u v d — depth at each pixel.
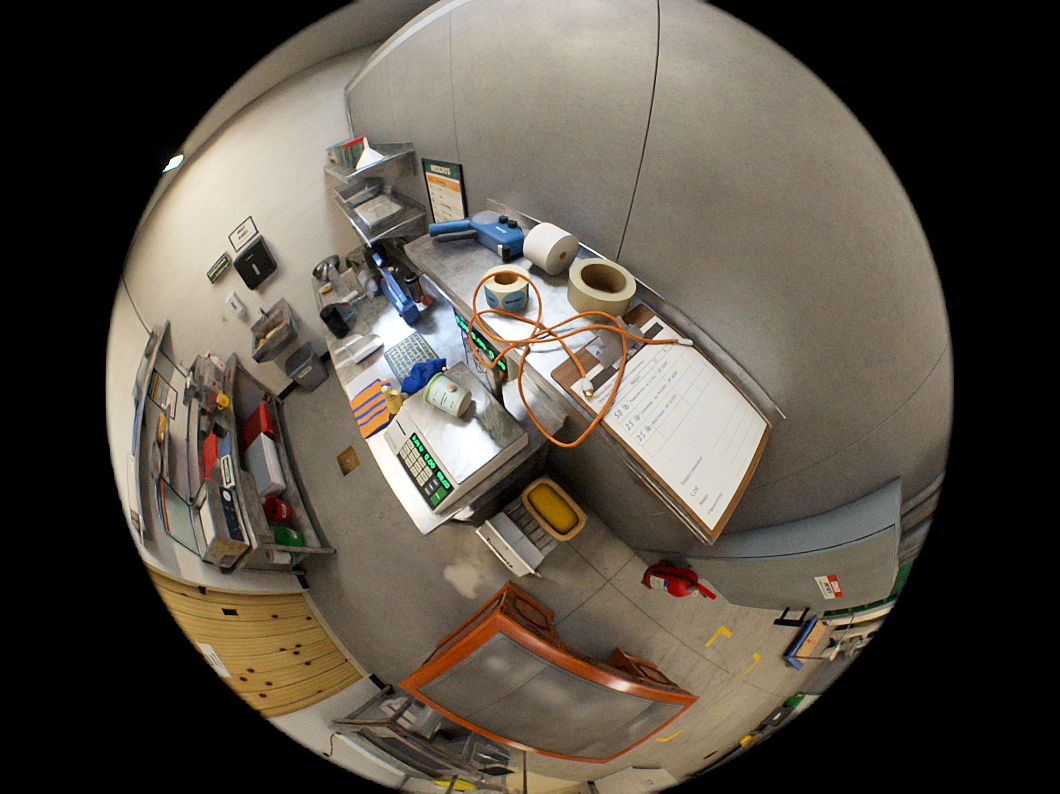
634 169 0.291
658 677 0.759
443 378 0.873
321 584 1.290
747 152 0.143
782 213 0.163
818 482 0.267
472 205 0.670
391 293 1.351
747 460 0.309
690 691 0.782
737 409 0.350
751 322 0.299
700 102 0.130
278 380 1.909
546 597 1.433
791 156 0.093
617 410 0.350
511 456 0.985
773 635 0.860
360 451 1.883
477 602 1.402
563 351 0.398
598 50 0.131
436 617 1.317
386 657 1.055
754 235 0.219
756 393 0.345
